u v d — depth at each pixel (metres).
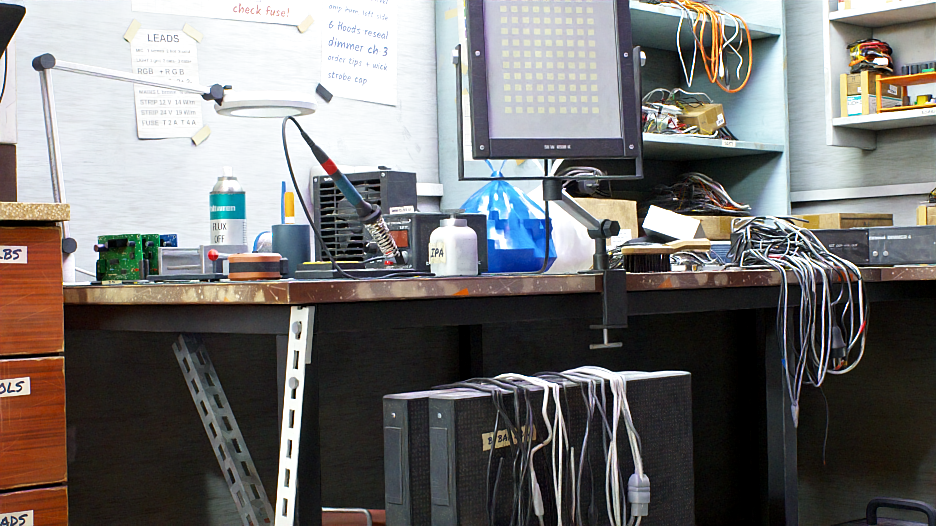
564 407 1.931
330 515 2.293
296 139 2.944
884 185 3.695
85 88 2.607
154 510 2.690
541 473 1.896
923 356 3.621
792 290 2.606
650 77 3.753
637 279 2.224
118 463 2.639
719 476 3.942
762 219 2.644
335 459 2.998
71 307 2.236
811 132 3.854
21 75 2.519
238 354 2.832
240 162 2.845
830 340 2.549
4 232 1.963
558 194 2.122
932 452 3.606
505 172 3.063
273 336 2.893
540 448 1.896
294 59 2.945
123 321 2.119
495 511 1.835
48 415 2.003
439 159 3.216
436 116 3.222
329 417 2.989
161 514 2.701
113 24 2.651
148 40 2.701
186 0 2.762
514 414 1.863
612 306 2.168
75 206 2.589
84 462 2.590
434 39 3.223
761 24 3.649
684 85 3.832
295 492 1.784
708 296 2.426
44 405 1.999
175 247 2.079
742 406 3.942
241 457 2.007
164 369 2.712
